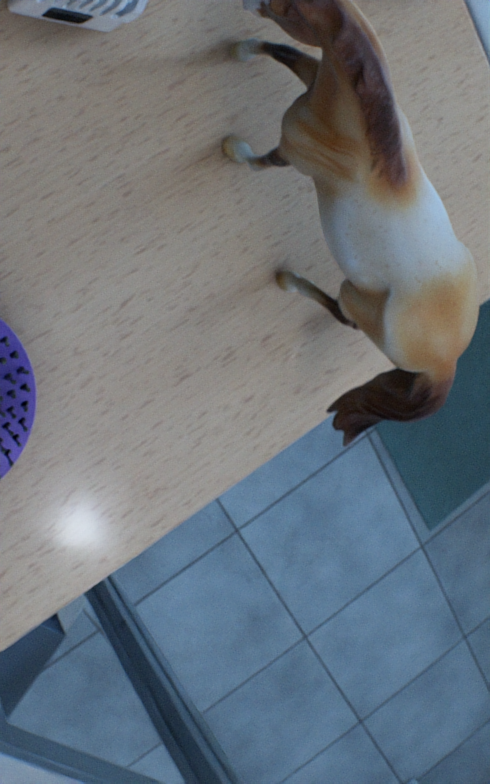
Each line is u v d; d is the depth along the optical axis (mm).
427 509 1680
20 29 355
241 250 429
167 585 1490
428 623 1784
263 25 400
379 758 1848
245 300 437
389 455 1609
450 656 1844
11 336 374
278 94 413
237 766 1680
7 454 380
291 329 453
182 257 417
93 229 395
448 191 470
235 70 401
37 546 427
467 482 1707
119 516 442
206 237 419
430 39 439
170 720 927
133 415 429
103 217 395
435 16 436
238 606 1566
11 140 368
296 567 1595
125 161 392
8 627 433
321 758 1772
